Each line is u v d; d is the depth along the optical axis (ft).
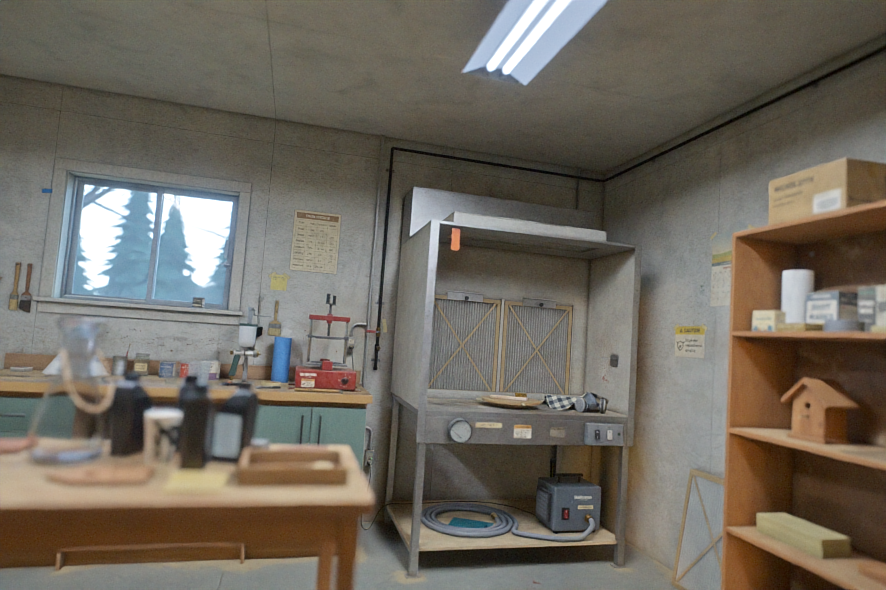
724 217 9.992
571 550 11.211
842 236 7.668
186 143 11.496
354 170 12.404
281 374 11.287
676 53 8.285
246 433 4.993
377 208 12.385
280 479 4.381
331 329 12.092
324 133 12.268
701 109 10.112
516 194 13.429
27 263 10.628
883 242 7.209
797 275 7.876
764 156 9.233
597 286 12.357
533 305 12.225
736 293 8.085
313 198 12.132
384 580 9.264
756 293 8.181
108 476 4.220
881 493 6.968
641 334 12.076
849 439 7.421
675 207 11.335
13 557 8.815
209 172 11.588
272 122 11.981
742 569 7.870
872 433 7.137
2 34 9.106
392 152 12.523
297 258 11.967
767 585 7.970
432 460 12.554
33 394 8.832
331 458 5.100
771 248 8.297
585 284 12.698
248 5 7.799
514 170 13.447
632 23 7.603
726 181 10.020
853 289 7.544
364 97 10.587
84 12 8.271
